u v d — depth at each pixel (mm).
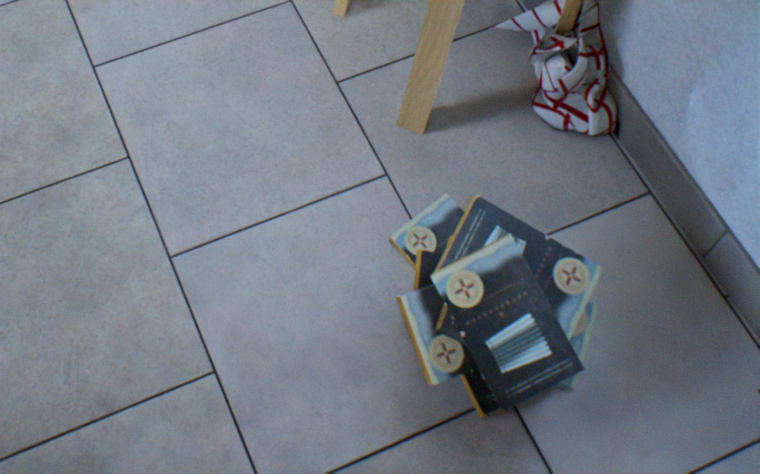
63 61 1735
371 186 1606
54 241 1557
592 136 1624
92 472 1375
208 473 1374
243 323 1487
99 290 1514
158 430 1405
